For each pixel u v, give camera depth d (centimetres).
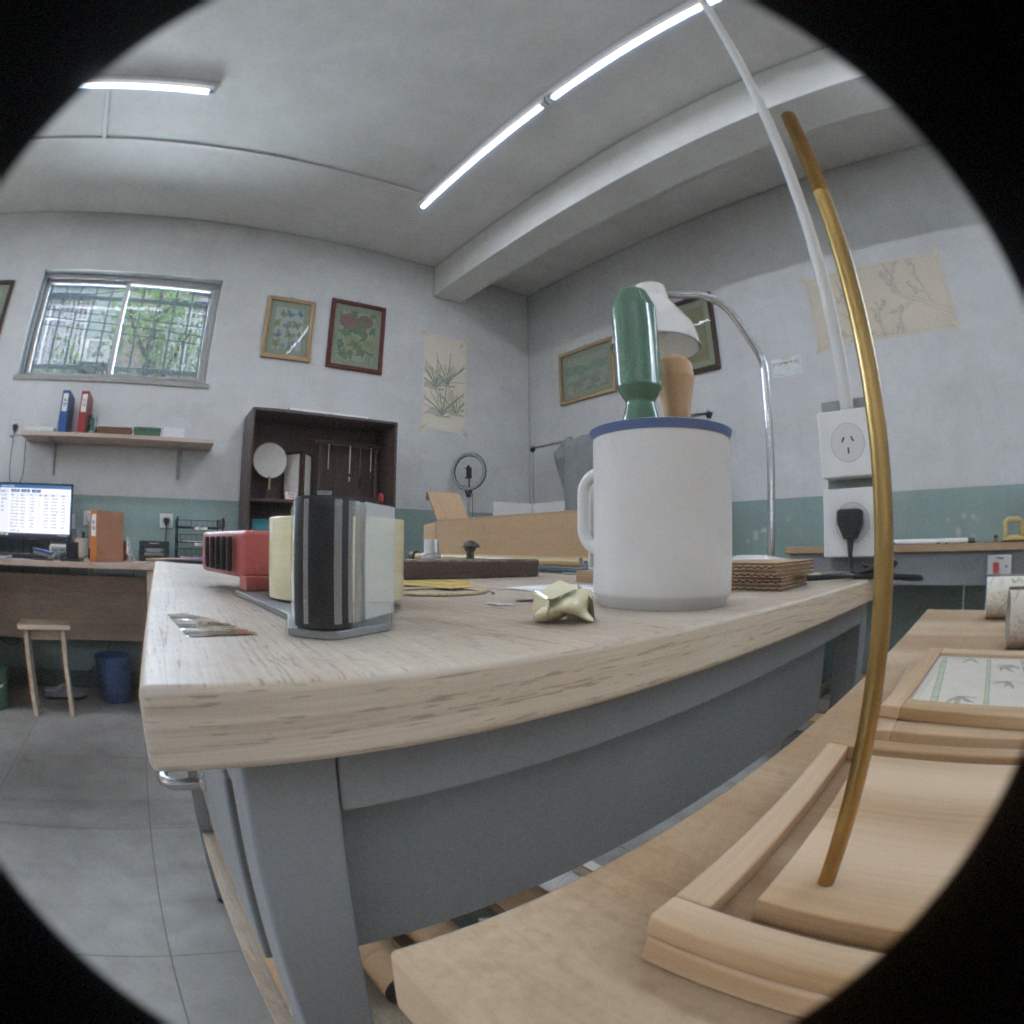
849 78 106.4
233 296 288.3
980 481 150.9
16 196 173.3
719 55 138.6
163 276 262.9
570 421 381.0
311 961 15.1
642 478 29.7
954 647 27.4
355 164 241.1
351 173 248.3
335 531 20.0
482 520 111.8
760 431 256.0
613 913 9.1
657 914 7.3
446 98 190.9
